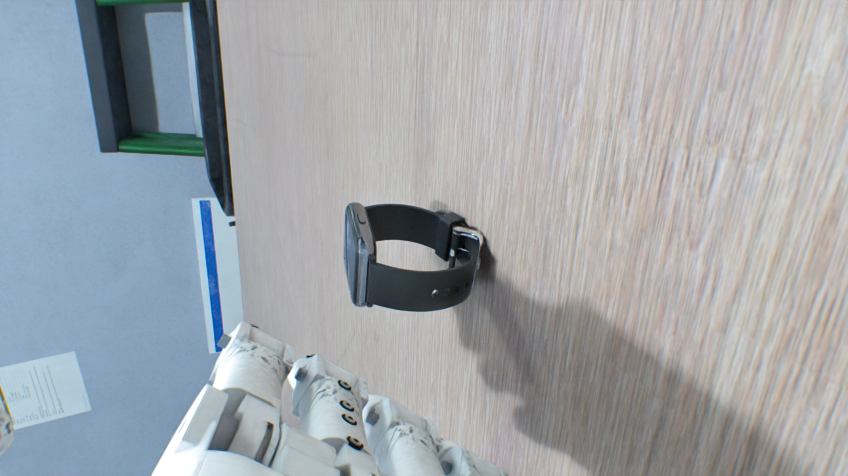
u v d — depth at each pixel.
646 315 0.147
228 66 0.691
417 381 0.289
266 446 0.097
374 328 0.337
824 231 0.105
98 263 1.756
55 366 1.809
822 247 0.106
